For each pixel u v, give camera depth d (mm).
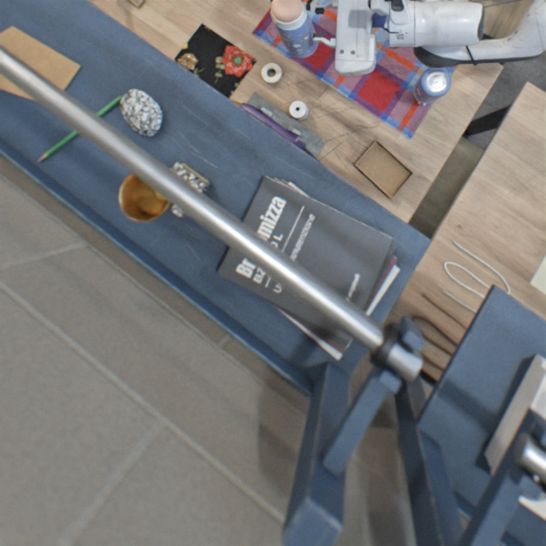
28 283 555
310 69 1289
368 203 750
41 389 433
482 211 1201
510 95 2171
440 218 1880
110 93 794
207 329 715
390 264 712
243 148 771
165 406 513
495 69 1286
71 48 813
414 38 896
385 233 739
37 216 704
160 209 651
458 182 1911
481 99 1267
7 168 783
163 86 796
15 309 504
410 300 1155
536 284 1159
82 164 768
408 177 1218
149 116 759
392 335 462
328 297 473
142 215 627
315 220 710
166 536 381
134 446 440
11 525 320
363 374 933
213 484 458
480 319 710
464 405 684
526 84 1276
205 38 1309
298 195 719
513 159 1230
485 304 715
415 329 482
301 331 708
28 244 625
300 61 1295
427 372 1118
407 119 1256
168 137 776
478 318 710
